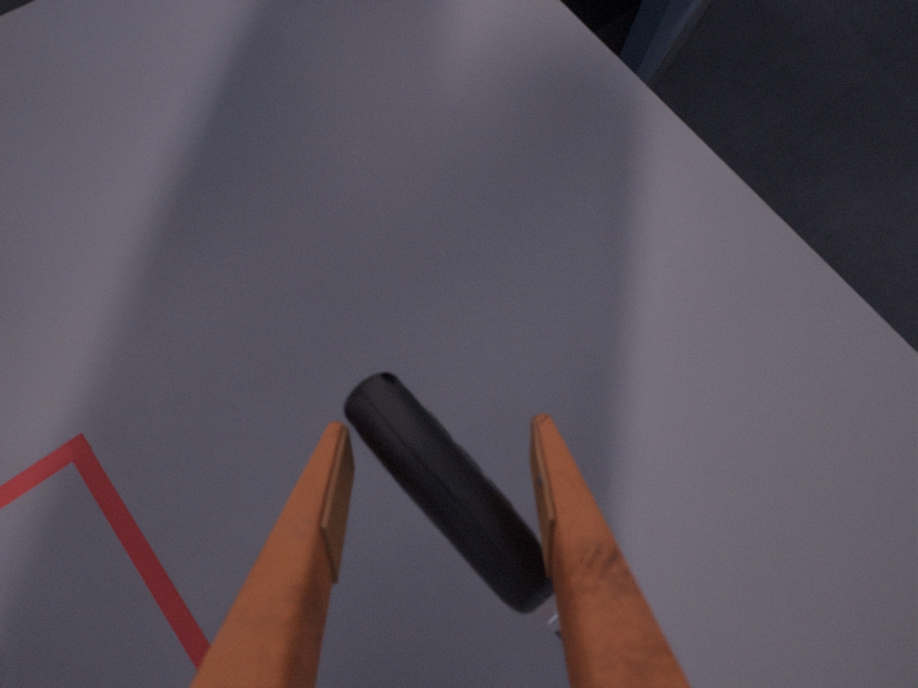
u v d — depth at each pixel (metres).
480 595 0.410
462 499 0.150
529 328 0.473
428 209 0.500
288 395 0.445
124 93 0.517
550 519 0.135
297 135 0.515
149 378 0.442
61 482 0.416
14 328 0.448
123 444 0.427
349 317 0.467
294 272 0.475
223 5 0.553
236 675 0.107
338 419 0.441
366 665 0.393
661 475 0.443
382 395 0.157
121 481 0.419
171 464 0.424
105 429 0.429
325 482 0.147
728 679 0.403
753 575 0.425
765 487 0.445
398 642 0.398
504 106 0.537
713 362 0.474
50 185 0.486
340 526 0.151
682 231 0.509
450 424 0.445
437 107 0.533
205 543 0.410
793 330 0.487
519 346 0.468
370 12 0.561
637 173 0.524
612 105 0.545
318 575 0.132
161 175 0.495
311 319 0.464
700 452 0.451
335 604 0.403
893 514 0.445
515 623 0.406
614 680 0.103
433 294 0.477
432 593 0.409
